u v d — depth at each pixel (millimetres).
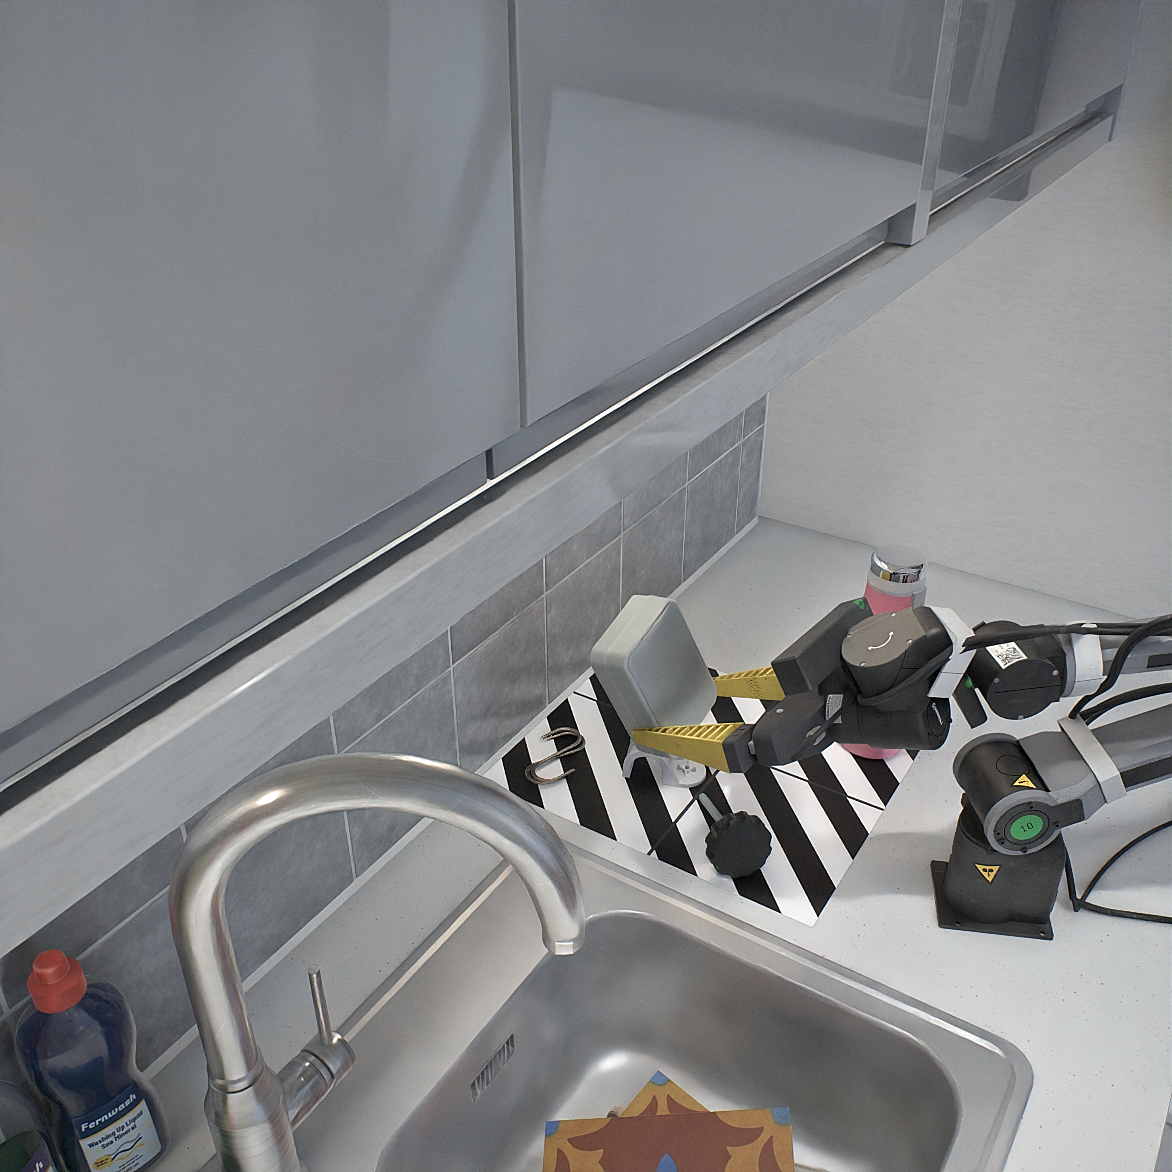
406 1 278
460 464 352
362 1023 888
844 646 859
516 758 1165
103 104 219
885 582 1067
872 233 657
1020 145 894
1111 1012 899
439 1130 858
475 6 300
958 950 953
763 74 452
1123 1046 872
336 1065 768
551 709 1235
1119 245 1226
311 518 302
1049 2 792
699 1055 1026
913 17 575
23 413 223
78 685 253
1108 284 1249
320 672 326
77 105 214
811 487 1564
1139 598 1384
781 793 1120
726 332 526
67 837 264
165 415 252
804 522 1595
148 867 793
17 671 238
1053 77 862
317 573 333
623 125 376
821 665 879
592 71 353
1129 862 1040
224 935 632
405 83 286
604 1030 1055
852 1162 962
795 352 571
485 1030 885
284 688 315
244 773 310
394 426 320
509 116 325
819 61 493
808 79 489
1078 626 817
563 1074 1027
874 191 597
